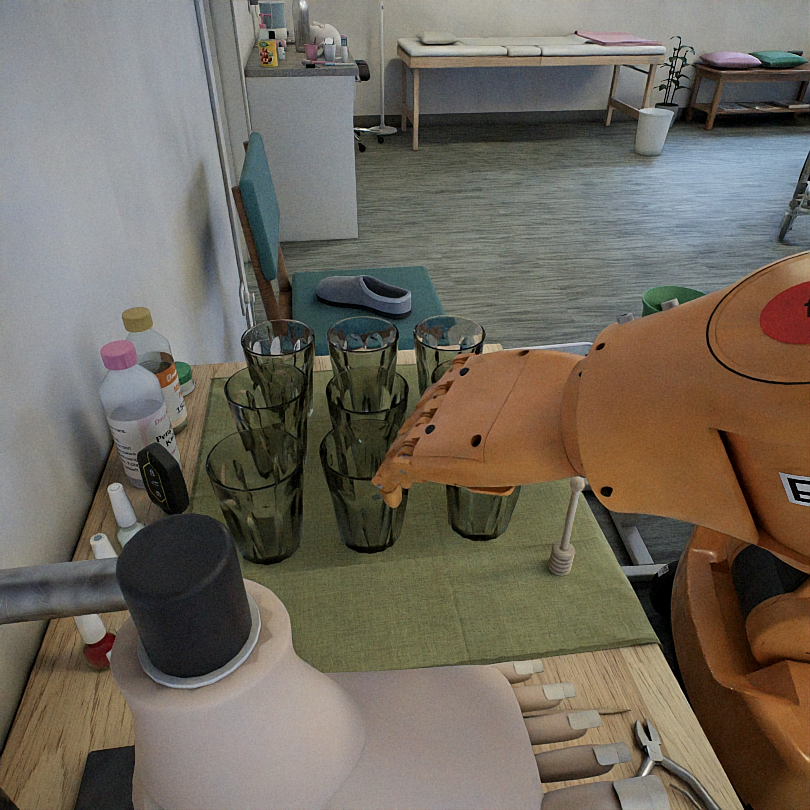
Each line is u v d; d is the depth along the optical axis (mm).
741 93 5499
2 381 493
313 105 2843
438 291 2740
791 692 874
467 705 321
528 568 573
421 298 1662
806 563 218
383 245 3161
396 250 3110
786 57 5019
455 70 5062
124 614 532
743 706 876
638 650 507
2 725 454
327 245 3157
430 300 1653
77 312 655
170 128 1172
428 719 303
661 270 2934
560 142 4876
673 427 207
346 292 1590
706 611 1040
